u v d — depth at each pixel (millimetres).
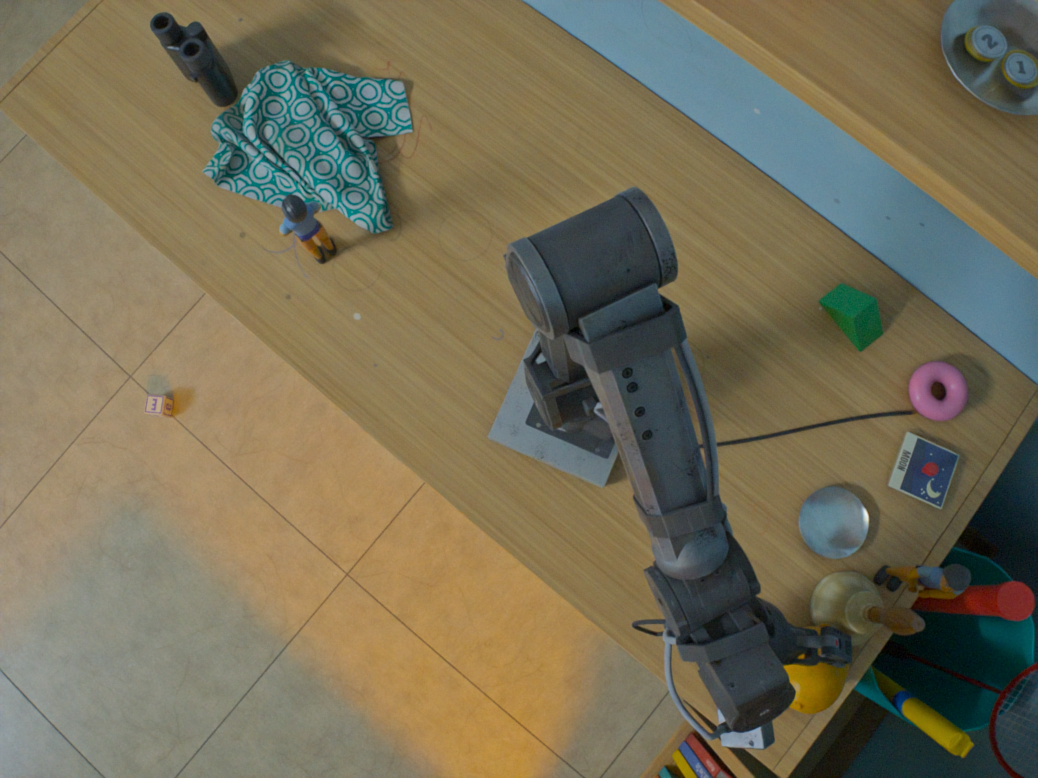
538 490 836
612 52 918
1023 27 435
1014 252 423
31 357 1491
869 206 819
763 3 442
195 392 1474
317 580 1405
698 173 904
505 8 950
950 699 1057
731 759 1002
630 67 919
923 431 843
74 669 1376
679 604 549
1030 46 436
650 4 795
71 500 1436
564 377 641
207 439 1456
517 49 939
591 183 903
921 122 427
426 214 898
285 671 1374
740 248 886
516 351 866
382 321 874
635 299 425
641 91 926
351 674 1372
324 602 1397
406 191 904
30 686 1370
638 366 445
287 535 1421
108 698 1366
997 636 1044
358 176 893
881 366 858
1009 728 912
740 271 881
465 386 859
